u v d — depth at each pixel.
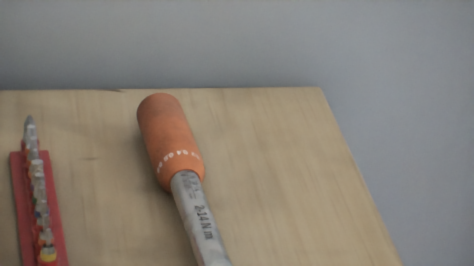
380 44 0.917
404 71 0.928
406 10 0.908
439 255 1.002
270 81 0.917
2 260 0.698
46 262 0.671
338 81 0.925
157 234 0.728
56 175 0.777
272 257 0.715
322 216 0.754
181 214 0.721
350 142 0.948
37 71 0.890
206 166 0.797
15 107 0.849
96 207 0.749
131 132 0.829
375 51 0.918
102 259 0.704
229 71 0.909
